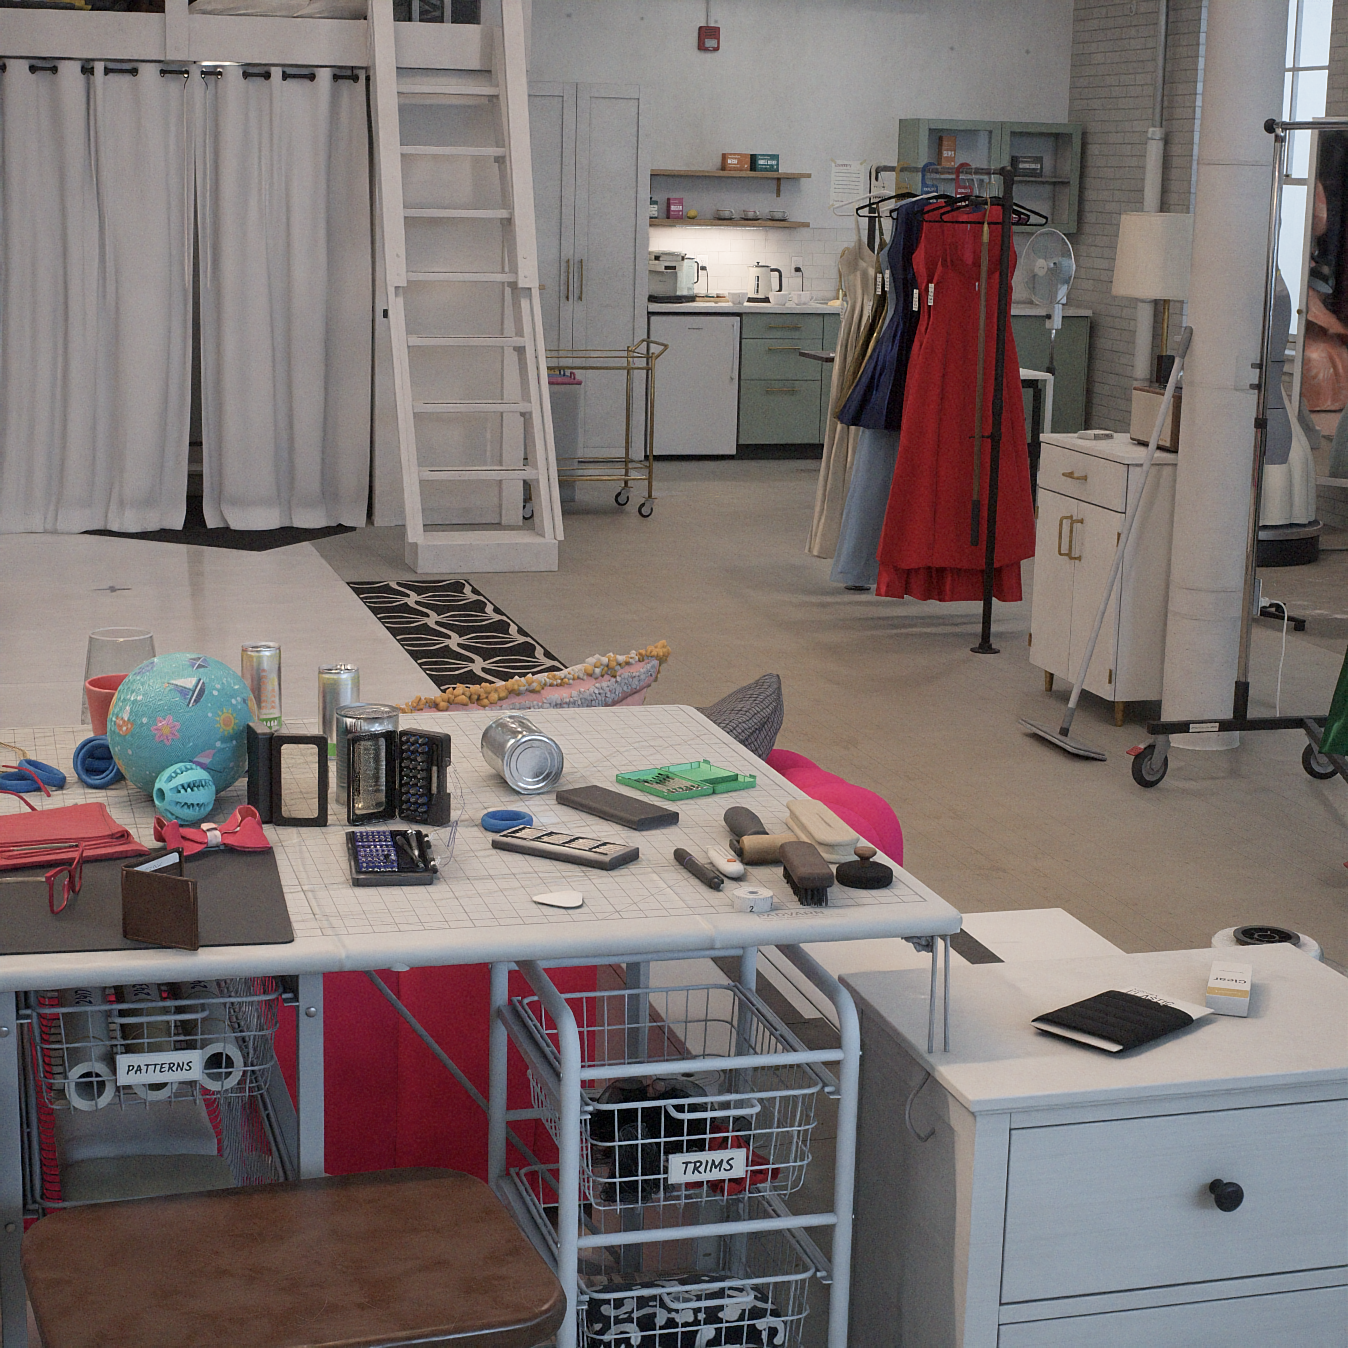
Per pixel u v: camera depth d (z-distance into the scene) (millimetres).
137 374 11146
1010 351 9030
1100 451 7702
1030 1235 2517
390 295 10615
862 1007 2746
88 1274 2170
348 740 2809
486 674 8297
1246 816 6706
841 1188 2602
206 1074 2529
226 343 11232
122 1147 2801
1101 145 14880
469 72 11330
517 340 10744
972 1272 2504
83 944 2370
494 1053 2849
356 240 11357
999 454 8797
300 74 11131
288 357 11415
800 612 9636
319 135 11174
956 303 8934
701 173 14531
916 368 8959
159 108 10979
